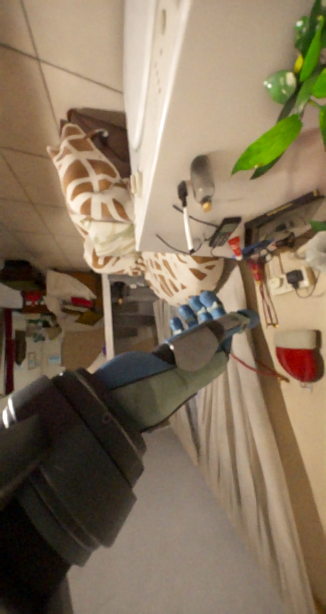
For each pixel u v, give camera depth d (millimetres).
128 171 659
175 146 246
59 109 710
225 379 883
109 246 1013
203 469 1246
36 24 519
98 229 854
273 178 319
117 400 55
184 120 217
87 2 494
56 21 518
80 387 53
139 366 68
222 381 880
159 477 1407
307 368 580
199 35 156
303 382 605
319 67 163
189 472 1423
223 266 818
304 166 301
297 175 318
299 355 600
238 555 867
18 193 1064
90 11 508
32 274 1966
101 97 689
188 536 973
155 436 1996
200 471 1420
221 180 310
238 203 373
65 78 630
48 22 518
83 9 504
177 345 79
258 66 179
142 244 492
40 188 1047
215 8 144
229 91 195
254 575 790
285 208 389
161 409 64
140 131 374
